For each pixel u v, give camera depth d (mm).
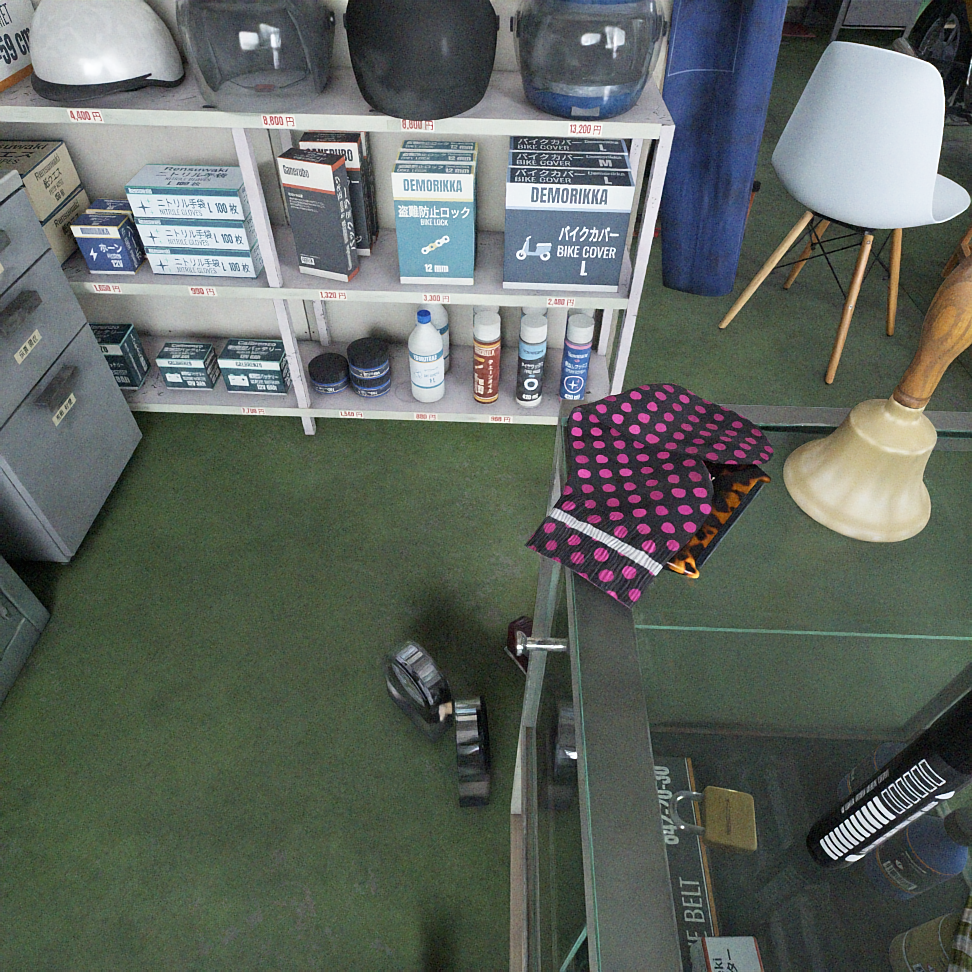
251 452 1703
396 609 1385
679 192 1536
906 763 202
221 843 1075
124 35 1169
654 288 2293
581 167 1347
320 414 1696
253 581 1429
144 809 1109
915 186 1548
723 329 2124
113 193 1609
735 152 1424
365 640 1334
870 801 220
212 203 1351
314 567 1456
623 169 1347
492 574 1450
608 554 358
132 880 1037
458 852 1071
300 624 1357
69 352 1370
